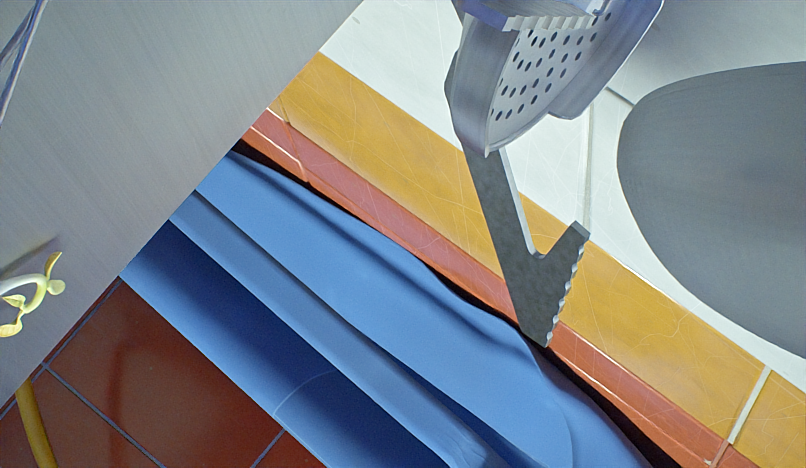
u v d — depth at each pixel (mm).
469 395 948
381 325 966
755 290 107
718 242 107
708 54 431
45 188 274
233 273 930
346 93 721
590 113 535
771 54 405
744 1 392
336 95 736
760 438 713
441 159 703
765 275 104
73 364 1869
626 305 689
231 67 305
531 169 624
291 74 331
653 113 114
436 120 659
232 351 1027
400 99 670
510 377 921
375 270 949
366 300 965
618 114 513
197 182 325
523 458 1011
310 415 1005
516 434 942
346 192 890
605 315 727
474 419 1030
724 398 702
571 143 567
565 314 776
